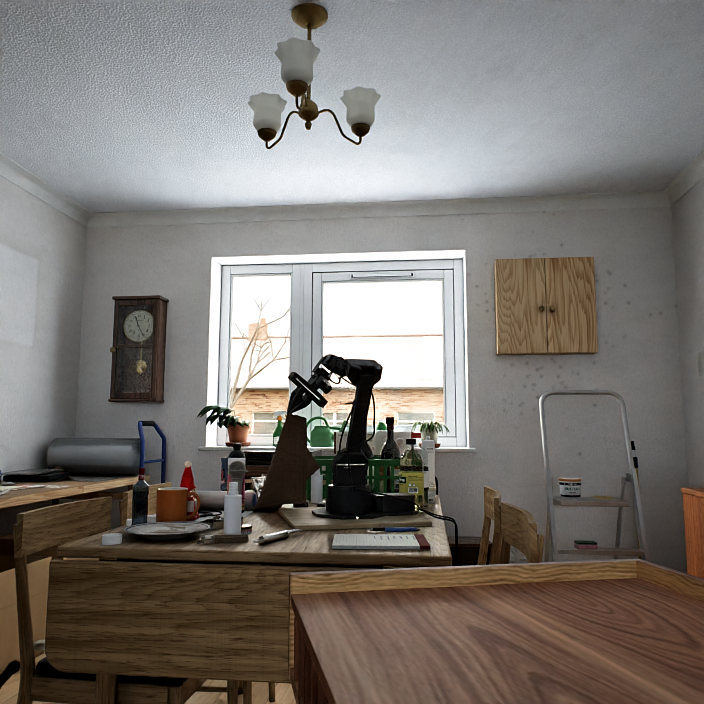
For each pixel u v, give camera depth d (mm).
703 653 701
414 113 2799
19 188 3472
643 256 3727
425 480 2050
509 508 1739
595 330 3610
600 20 2161
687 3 2074
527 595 946
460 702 572
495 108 2753
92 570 1329
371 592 960
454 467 3706
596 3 2075
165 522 1594
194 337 3986
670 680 624
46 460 3693
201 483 3869
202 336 3981
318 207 3948
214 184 3615
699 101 2689
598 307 3721
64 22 2181
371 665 662
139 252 4099
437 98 2672
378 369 1717
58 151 3193
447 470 3709
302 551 1321
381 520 1688
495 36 2251
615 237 3759
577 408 3666
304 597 930
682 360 3603
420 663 668
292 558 1311
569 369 3698
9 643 2621
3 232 3336
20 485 2994
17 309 3444
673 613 854
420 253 3934
